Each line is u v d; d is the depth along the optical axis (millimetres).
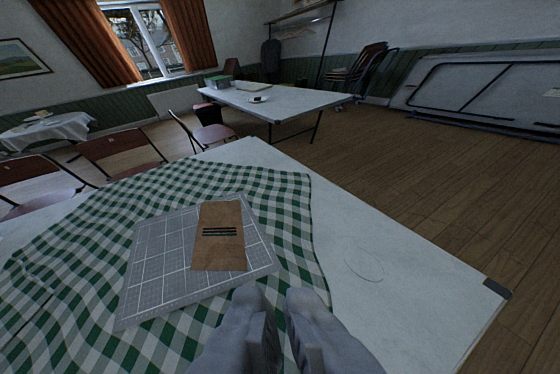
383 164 1254
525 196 888
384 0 1709
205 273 325
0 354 271
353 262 307
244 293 70
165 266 348
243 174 571
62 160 2226
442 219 852
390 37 1810
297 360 56
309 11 2407
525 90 1206
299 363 54
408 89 1762
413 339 222
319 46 2541
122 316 287
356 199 420
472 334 219
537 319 541
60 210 555
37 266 394
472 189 969
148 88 2701
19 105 2159
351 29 2079
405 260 297
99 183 1615
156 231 425
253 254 342
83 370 242
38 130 1611
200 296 295
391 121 1794
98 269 366
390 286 271
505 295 243
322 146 1583
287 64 3273
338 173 1244
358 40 2074
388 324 237
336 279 289
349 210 397
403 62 1817
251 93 1606
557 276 618
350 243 335
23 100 2144
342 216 387
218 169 618
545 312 551
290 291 68
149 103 2865
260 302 66
